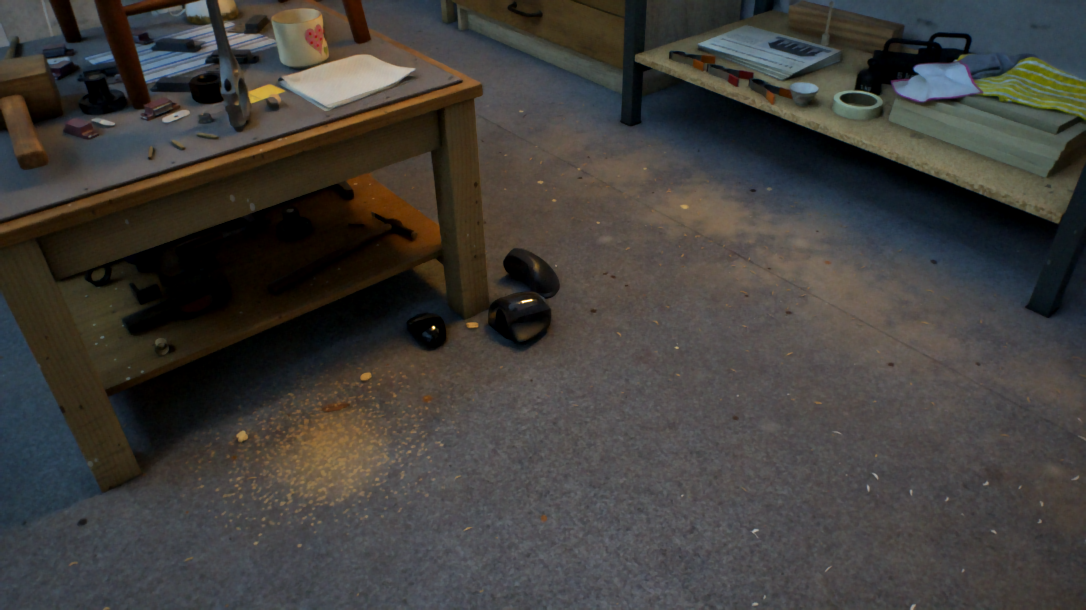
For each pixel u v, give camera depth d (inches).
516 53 107.58
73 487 49.45
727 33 86.24
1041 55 75.60
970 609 41.60
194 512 47.71
